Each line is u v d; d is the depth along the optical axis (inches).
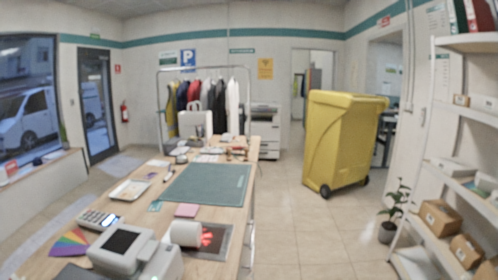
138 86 168.89
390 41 217.21
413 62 65.32
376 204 93.31
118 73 160.88
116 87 160.72
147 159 153.87
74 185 103.67
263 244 72.32
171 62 160.57
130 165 141.45
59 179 91.78
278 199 102.59
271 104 140.08
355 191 107.21
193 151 54.93
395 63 229.21
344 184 103.03
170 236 21.33
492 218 19.78
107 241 15.12
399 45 221.31
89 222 22.67
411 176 69.91
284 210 93.29
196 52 156.96
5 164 60.59
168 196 33.19
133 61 162.76
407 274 46.11
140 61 162.34
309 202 99.11
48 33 82.52
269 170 136.87
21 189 63.97
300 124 283.65
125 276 13.41
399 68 230.09
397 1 67.80
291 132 238.29
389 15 77.33
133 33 155.45
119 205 29.73
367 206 92.40
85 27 112.17
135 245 15.26
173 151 54.33
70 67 106.99
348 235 74.14
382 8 82.31
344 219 84.31
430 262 47.10
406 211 52.00
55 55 94.48
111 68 150.79
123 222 24.80
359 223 80.62
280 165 144.91
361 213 87.41
